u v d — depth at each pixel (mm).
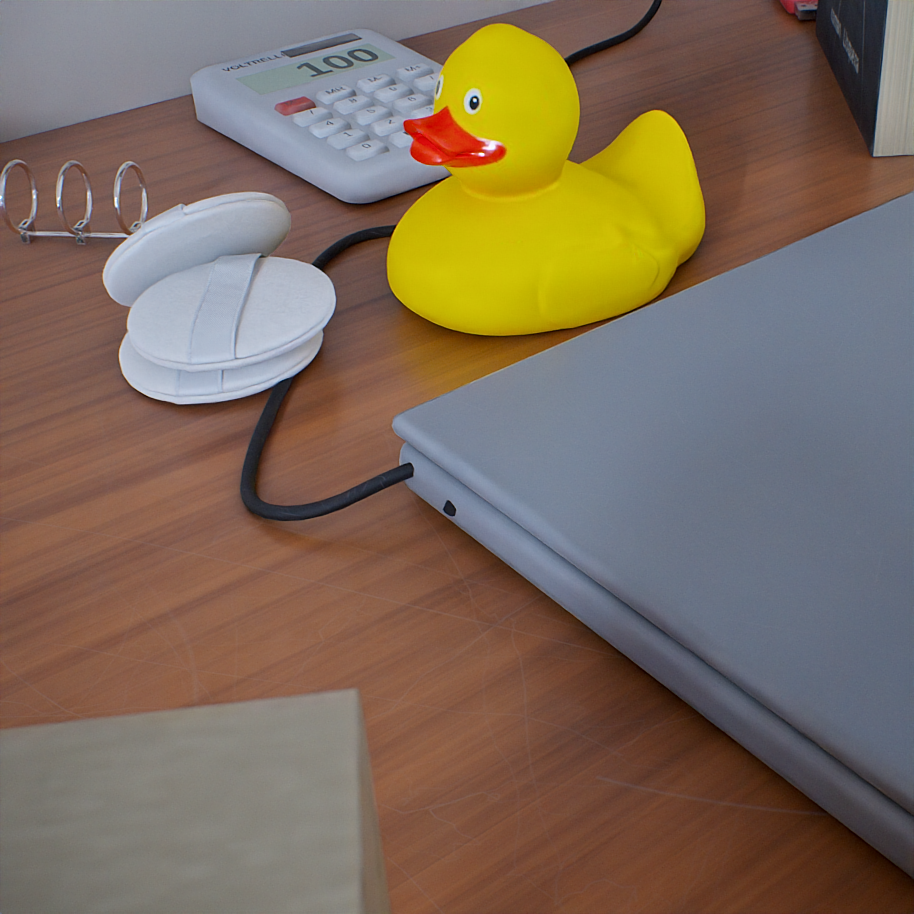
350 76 541
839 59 563
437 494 319
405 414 324
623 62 598
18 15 526
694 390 329
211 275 385
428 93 528
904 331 350
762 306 363
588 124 538
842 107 546
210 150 527
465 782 259
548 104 379
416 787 259
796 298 366
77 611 304
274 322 366
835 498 292
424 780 260
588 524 287
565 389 331
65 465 351
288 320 367
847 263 382
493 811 253
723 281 376
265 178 502
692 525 285
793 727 248
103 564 317
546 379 335
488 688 280
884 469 300
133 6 552
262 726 104
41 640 296
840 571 272
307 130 500
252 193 389
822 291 369
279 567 315
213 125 538
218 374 370
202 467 349
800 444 309
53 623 301
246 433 361
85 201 490
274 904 90
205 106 537
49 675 287
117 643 295
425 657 288
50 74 543
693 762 262
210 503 336
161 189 497
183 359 359
